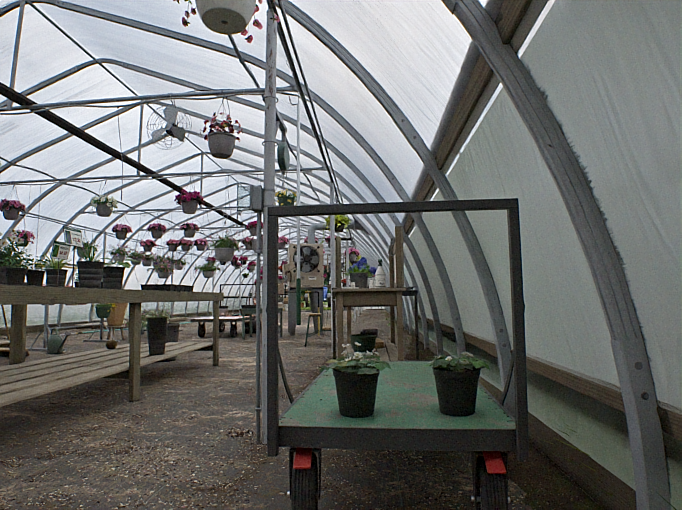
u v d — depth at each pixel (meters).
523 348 1.149
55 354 5.506
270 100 2.290
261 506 1.469
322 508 1.455
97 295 2.551
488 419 1.263
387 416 1.323
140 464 1.839
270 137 2.270
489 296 2.304
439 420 1.267
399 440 1.189
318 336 8.155
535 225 1.544
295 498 1.189
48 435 2.197
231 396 3.187
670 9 0.671
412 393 1.636
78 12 4.053
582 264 1.297
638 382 1.063
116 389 3.399
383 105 2.458
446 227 2.926
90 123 6.527
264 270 2.206
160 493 1.559
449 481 1.656
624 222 1.026
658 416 1.051
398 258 3.465
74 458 1.884
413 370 2.151
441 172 2.386
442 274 3.536
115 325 7.518
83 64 5.299
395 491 1.581
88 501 1.473
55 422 2.440
